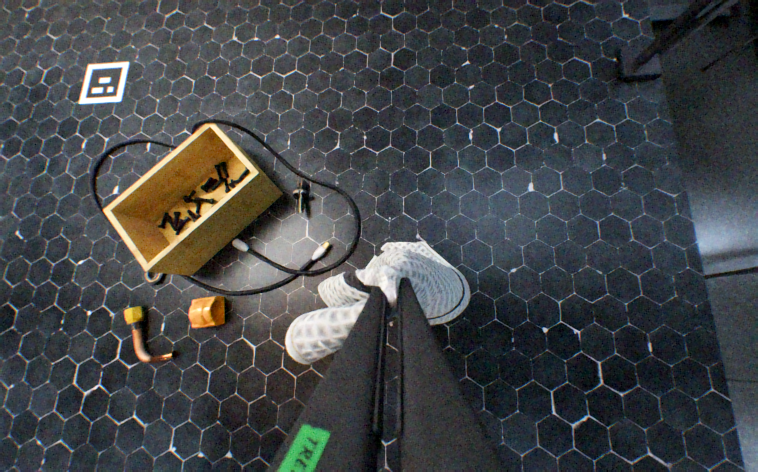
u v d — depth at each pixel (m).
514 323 0.424
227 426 0.430
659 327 0.406
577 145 0.472
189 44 0.590
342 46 0.555
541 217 0.453
